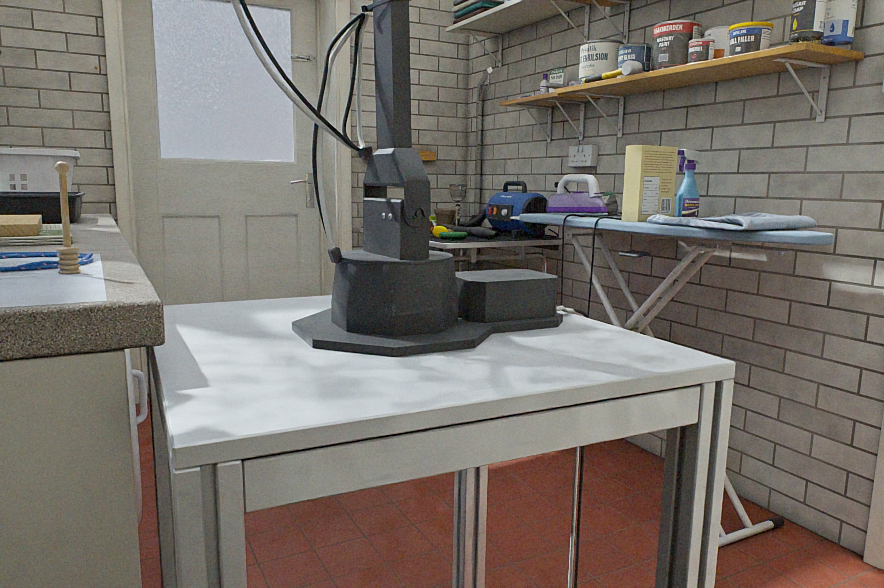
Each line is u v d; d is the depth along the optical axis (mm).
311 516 1998
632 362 595
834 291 1844
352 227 3337
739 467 2162
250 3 3190
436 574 1712
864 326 1778
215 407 461
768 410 2053
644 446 2540
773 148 1978
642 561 1786
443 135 3494
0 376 485
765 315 2040
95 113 2730
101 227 1281
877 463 1753
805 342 1930
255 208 3346
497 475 2298
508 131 3210
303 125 3392
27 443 500
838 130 1803
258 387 507
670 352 633
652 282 2445
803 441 1957
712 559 633
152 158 3087
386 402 477
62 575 527
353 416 448
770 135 1984
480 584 1072
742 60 1770
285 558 1774
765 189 2010
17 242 920
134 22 2964
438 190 3532
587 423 537
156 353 600
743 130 2064
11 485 500
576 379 540
